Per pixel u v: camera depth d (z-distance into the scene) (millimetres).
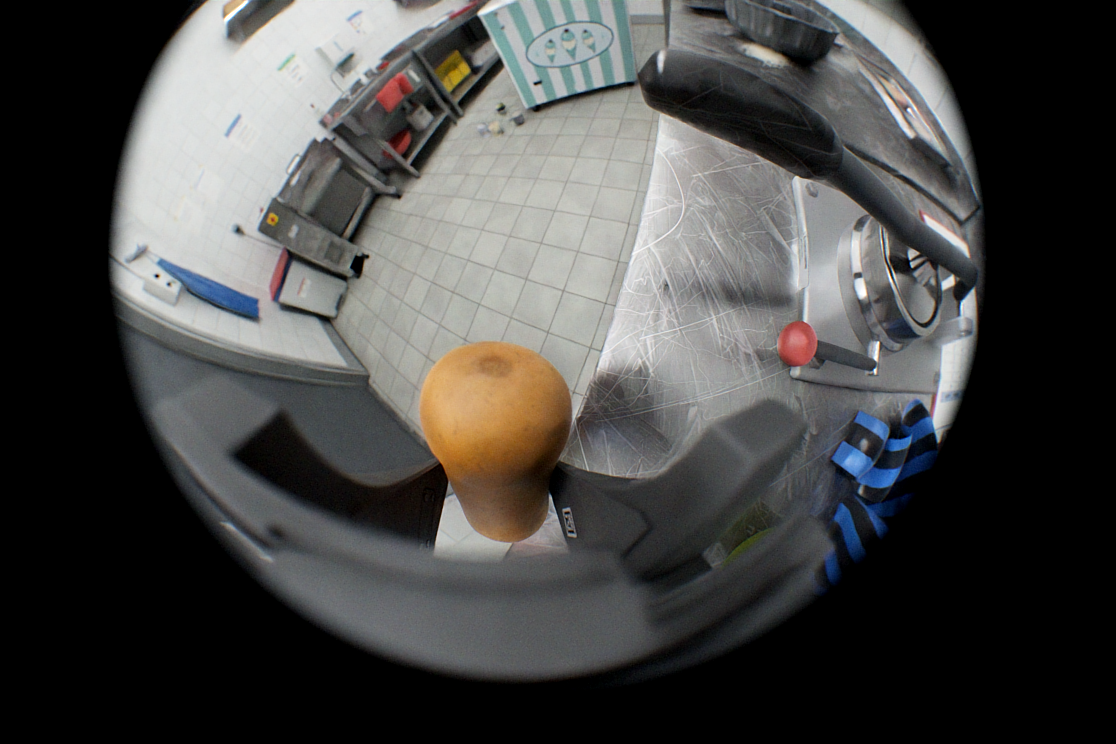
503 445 55
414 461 835
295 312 1357
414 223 1711
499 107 1895
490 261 1329
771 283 148
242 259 1025
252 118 828
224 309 616
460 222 1533
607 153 1374
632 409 152
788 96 56
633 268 194
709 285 168
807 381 107
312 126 1359
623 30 1142
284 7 546
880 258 69
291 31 753
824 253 126
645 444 137
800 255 141
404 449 887
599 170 1340
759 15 190
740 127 70
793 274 142
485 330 1174
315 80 1200
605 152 1382
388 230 1815
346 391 1068
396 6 1465
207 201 646
